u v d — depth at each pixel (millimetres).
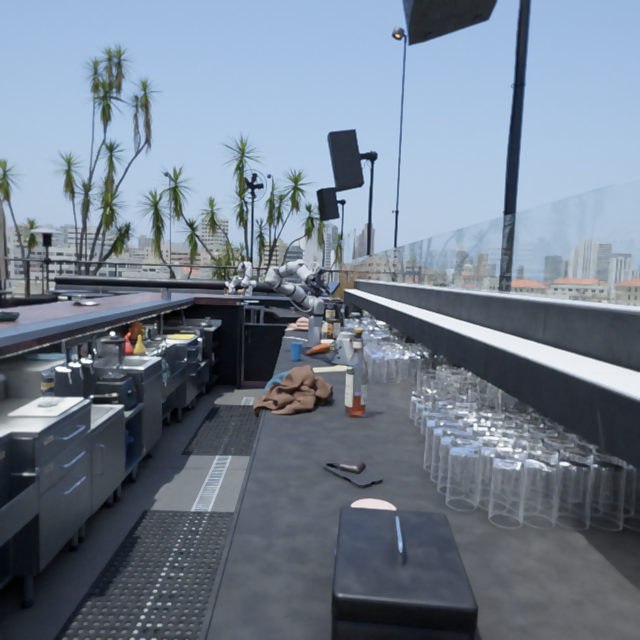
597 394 838
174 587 2238
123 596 2174
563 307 1244
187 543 2598
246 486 1169
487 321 1744
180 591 2211
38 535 2037
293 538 945
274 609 745
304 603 761
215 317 6198
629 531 1021
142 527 2745
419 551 739
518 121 2114
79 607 2090
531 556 914
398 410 1879
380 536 778
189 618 2043
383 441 1519
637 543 975
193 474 3488
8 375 2475
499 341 1354
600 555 926
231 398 5611
